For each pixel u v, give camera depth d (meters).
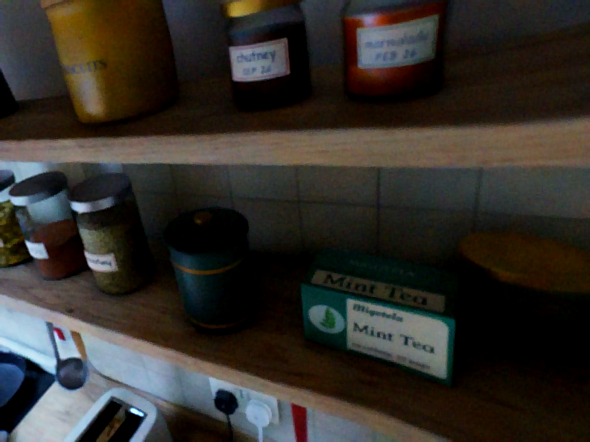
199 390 0.916
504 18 0.390
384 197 0.507
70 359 1.076
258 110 0.368
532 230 0.444
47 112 0.606
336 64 0.457
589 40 0.325
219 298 0.492
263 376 0.449
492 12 0.391
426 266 0.422
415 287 0.400
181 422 1.002
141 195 0.734
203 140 0.347
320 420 0.752
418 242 0.508
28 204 0.654
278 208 0.596
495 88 0.285
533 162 0.237
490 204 0.448
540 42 0.351
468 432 0.361
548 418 0.371
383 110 0.297
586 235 0.431
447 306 0.371
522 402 0.380
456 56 0.379
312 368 0.442
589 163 0.230
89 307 0.627
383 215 0.518
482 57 0.356
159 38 0.429
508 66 0.319
